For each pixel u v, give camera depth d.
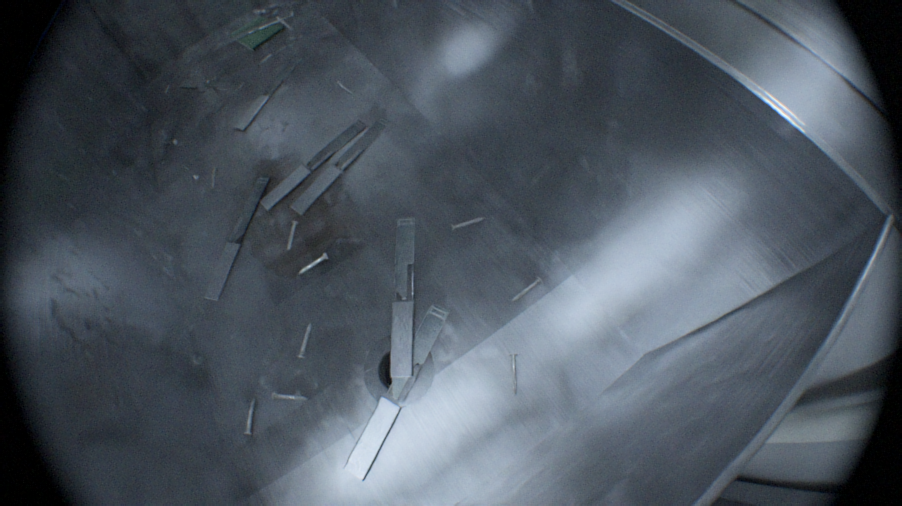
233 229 0.431
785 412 0.069
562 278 0.362
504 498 0.195
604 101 0.193
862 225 0.098
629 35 0.151
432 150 0.453
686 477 0.078
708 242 0.181
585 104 0.208
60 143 0.291
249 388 0.344
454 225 0.402
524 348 0.336
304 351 0.356
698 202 0.173
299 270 0.398
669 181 0.184
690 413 0.114
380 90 0.516
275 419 0.329
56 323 0.201
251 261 0.411
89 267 0.268
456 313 0.358
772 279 0.152
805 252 0.128
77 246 0.263
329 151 0.470
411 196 0.425
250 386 0.345
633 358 0.319
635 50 0.154
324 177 0.448
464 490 0.287
